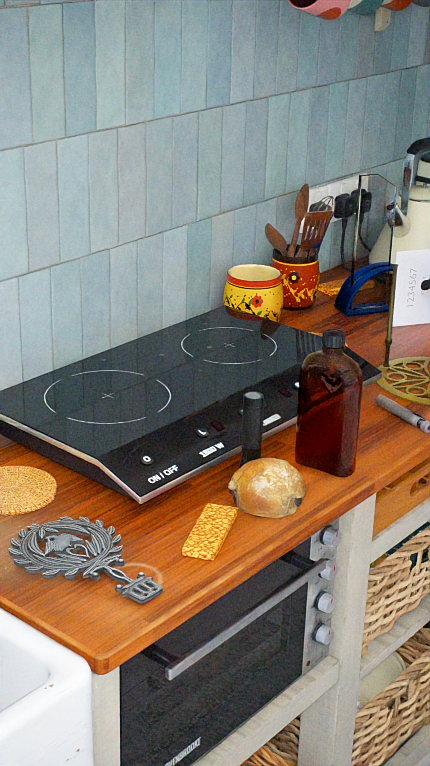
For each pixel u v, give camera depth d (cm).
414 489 185.3
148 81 191.4
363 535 171.3
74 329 194.7
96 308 197.4
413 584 200.5
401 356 207.7
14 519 153.1
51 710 121.6
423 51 255.9
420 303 220.9
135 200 197.3
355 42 234.7
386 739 204.6
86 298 194.9
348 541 169.3
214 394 175.4
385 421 183.0
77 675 124.8
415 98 259.1
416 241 234.9
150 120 195.0
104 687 131.3
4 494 157.9
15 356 185.8
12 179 174.9
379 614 186.7
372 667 187.8
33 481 161.3
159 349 191.3
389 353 201.4
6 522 152.4
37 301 186.1
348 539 169.1
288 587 152.1
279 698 169.2
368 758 201.3
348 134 242.2
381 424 182.0
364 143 248.0
